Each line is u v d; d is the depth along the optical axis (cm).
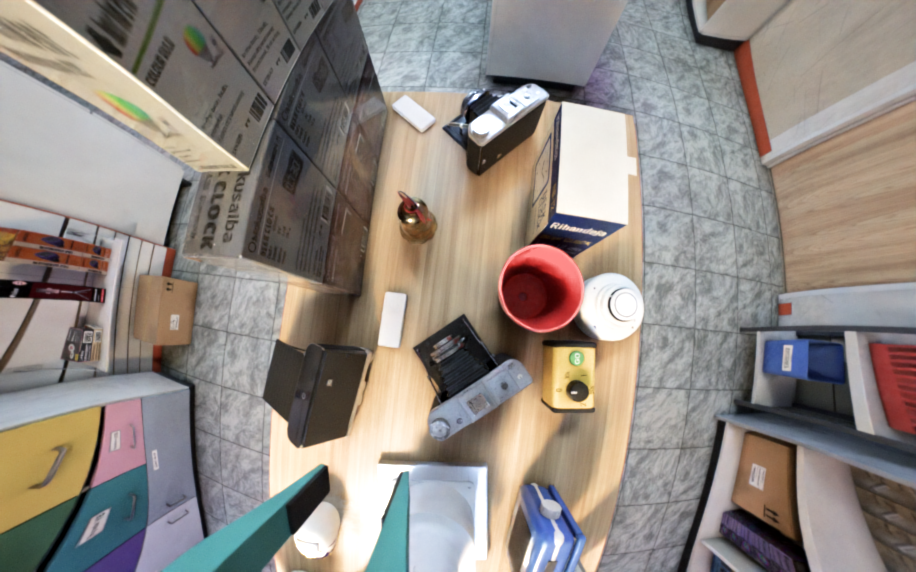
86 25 7.1
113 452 76.4
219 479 129.9
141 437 90.2
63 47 7.5
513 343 39.7
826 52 103.0
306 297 42.4
